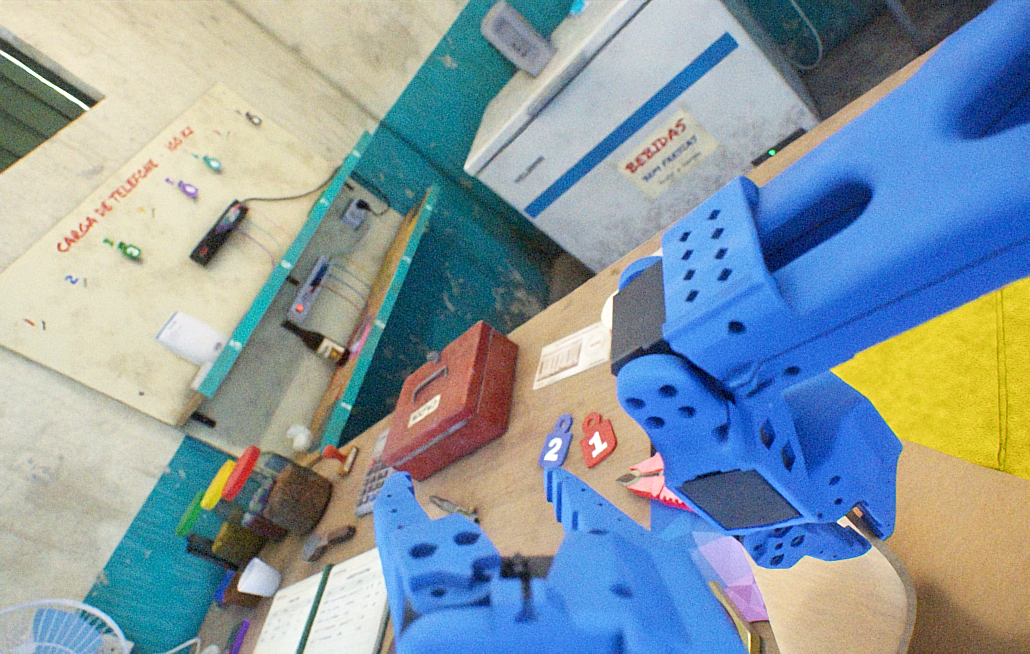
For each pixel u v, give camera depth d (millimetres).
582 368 634
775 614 294
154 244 1668
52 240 1494
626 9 1616
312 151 2265
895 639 230
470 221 2758
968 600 255
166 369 1528
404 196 2525
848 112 520
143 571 1306
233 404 1600
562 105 1858
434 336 2246
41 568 1197
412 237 2043
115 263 1571
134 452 1404
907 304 117
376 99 2583
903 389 336
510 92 2178
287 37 2445
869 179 128
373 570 752
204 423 1523
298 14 2365
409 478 188
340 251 2117
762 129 1800
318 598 832
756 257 130
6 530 1189
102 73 1834
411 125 2647
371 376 1964
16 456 1255
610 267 711
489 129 2109
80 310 1460
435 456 751
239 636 1031
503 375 738
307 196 2138
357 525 902
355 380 1608
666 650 98
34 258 1447
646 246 670
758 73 1682
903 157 121
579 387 621
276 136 2177
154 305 1586
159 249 1670
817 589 277
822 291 121
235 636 1034
